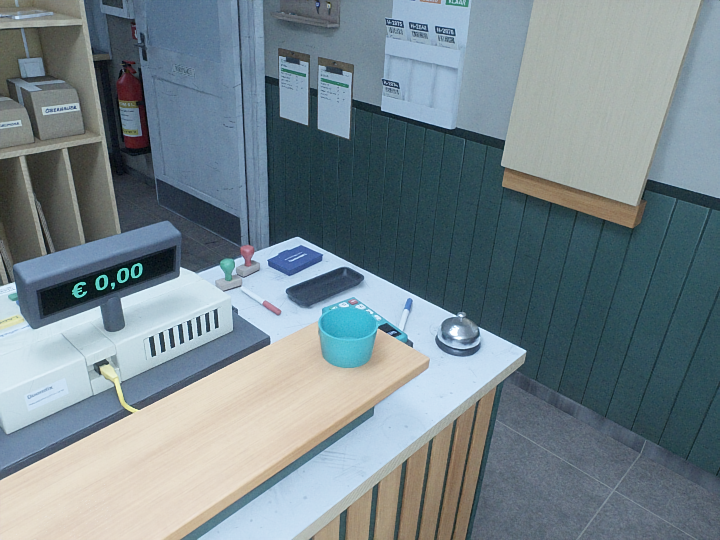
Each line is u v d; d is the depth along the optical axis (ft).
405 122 8.051
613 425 7.277
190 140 11.307
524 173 6.798
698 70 5.469
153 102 11.647
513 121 6.599
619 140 5.873
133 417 2.335
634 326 6.714
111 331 2.706
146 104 11.846
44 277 2.324
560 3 5.909
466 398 3.281
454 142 7.599
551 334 7.517
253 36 9.321
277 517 2.542
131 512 1.952
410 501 3.482
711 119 5.523
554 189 6.604
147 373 2.800
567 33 5.941
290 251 4.611
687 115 5.651
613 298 6.780
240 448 2.221
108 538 1.864
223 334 3.091
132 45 12.426
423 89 7.654
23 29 6.951
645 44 5.484
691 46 5.446
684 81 5.576
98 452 2.169
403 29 7.394
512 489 6.563
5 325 2.732
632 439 7.156
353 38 8.204
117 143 14.048
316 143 9.430
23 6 6.869
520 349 3.713
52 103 6.488
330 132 9.099
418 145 8.024
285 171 10.222
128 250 2.550
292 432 2.307
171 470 2.113
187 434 2.270
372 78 8.199
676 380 6.572
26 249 7.201
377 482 2.847
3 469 2.276
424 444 3.086
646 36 5.461
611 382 7.142
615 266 6.638
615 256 6.601
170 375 2.796
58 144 6.501
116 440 2.225
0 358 2.504
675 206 5.996
